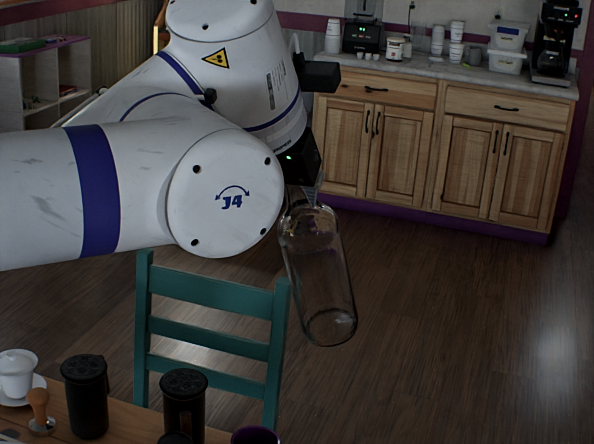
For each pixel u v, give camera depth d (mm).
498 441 2431
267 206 547
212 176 512
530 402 2647
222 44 627
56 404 1336
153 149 510
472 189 3932
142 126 523
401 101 3878
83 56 4798
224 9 626
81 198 478
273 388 1637
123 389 2583
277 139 754
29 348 2768
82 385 1199
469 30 4205
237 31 622
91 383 1204
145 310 1695
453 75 3737
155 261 3542
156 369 1735
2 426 1260
